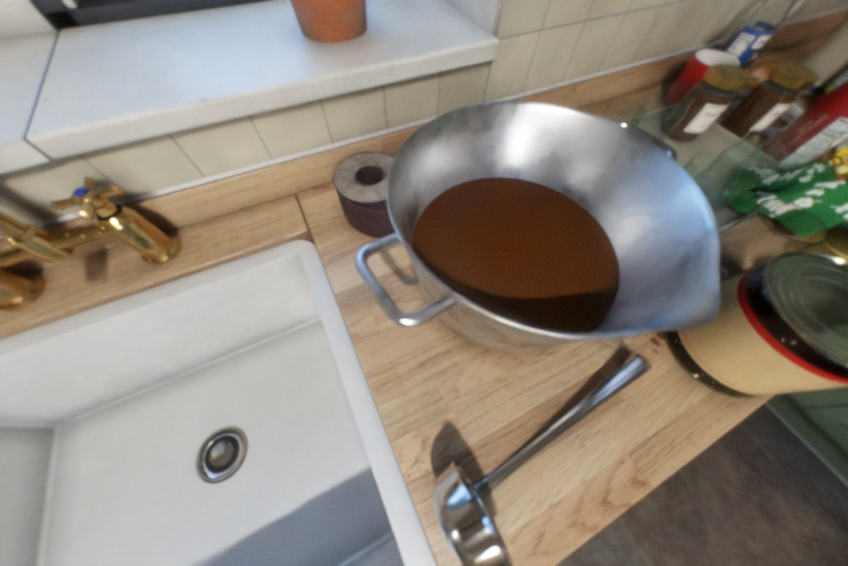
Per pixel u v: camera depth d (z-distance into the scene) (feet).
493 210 1.198
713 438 1.014
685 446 1.000
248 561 1.406
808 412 3.346
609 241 1.124
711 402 1.075
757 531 3.205
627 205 1.050
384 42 1.332
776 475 3.476
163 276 1.309
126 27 1.365
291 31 1.375
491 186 1.271
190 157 1.238
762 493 3.383
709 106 1.671
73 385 1.476
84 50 1.241
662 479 0.951
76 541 1.432
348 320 1.216
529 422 1.030
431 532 0.872
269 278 1.494
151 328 1.401
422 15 1.502
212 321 1.565
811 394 3.259
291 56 1.246
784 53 2.603
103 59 1.203
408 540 0.886
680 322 0.634
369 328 1.200
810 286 0.876
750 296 0.897
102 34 1.323
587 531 0.879
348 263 1.363
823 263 0.913
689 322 0.633
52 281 1.286
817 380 0.828
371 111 1.433
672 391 1.093
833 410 3.143
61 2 1.294
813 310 0.835
